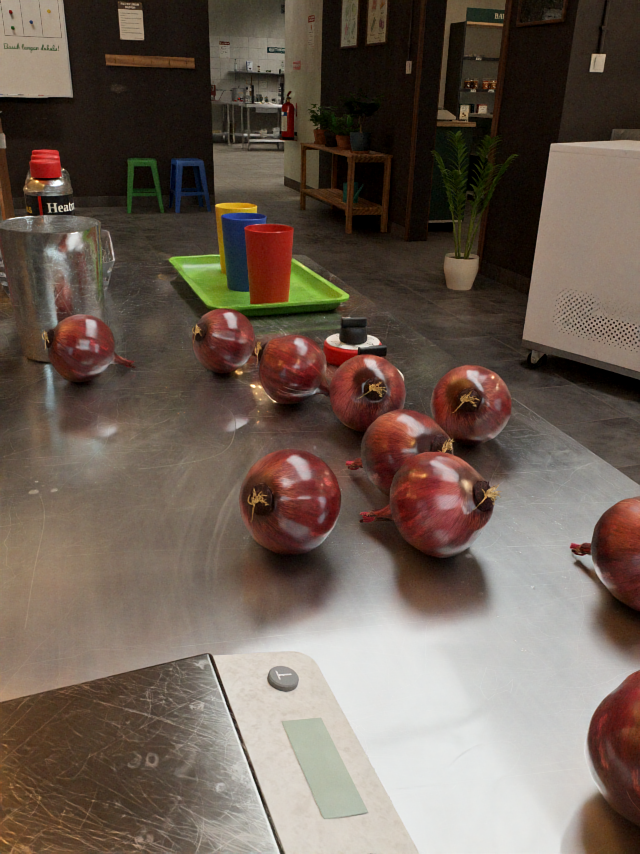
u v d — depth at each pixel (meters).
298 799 0.326
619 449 2.558
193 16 6.764
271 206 7.498
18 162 6.797
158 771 0.324
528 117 4.279
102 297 0.902
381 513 0.557
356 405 0.695
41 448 0.679
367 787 0.342
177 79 6.933
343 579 0.510
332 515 0.513
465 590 0.503
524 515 0.594
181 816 0.304
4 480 0.623
